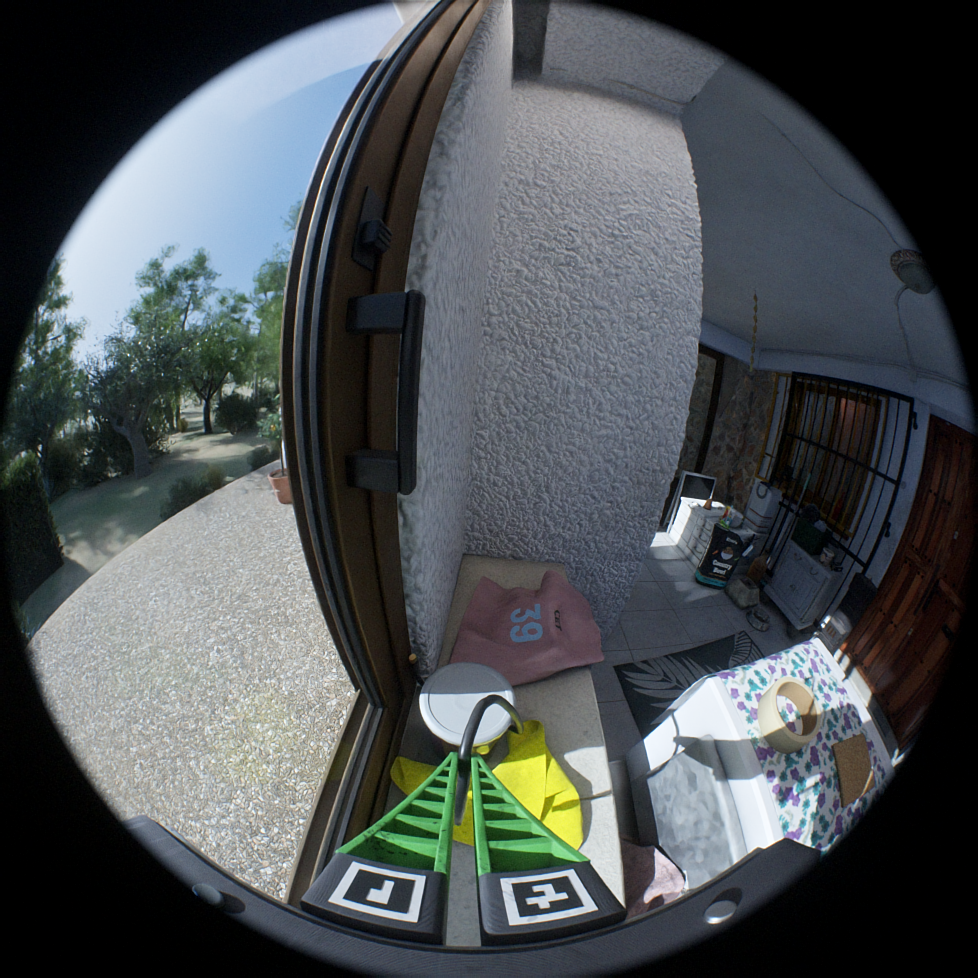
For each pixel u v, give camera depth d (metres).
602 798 0.171
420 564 0.237
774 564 1.753
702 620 1.524
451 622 0.427
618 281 0.390
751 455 2.313
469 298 0.290
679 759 0.179
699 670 1.141
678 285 0.376
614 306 0.412
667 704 0.984
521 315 0.432
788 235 0.385
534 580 0.548
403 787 0.179
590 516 0.567
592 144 0.256
